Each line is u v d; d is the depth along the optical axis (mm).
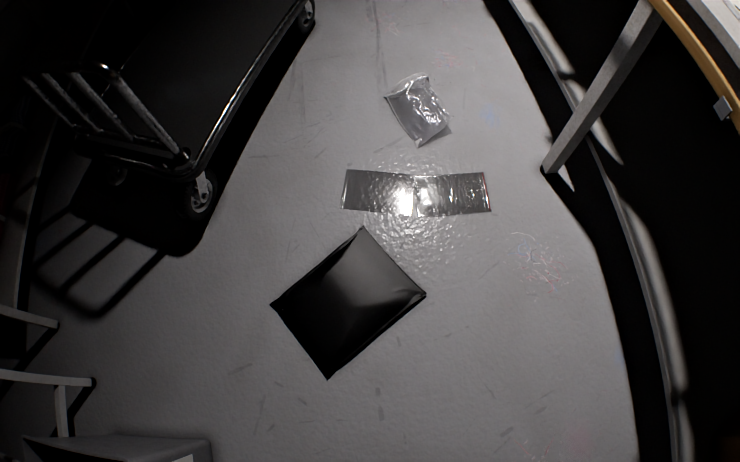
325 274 1078
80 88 687
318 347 1020
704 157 925
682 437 634
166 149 907
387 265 1103
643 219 858
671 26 448
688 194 878
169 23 1230
